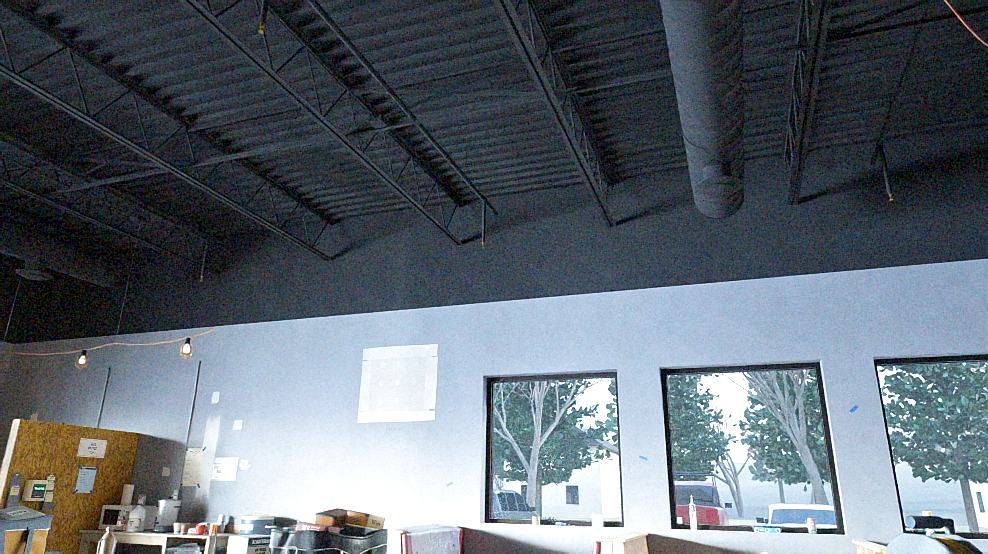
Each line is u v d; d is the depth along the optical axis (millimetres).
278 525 7172
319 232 8243
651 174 6913
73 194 7572
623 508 5993
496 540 6303
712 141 4406
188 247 8966
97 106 5858
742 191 5361
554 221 7141
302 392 7595
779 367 6027
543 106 5701
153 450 8095
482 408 6777
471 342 7041
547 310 6849
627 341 6455
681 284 6442
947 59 5038
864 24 4086
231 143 6433
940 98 5547
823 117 5847
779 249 6219
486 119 5983
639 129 6097
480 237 7404
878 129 5954
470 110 4983
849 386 5660
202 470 7747
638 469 6052
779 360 5919
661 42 4913
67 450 7336
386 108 5843
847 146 6294
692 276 6429
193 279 8749
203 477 7711
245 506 7391
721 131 4296
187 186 7354
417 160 6586
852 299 5864
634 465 6075
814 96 4621
